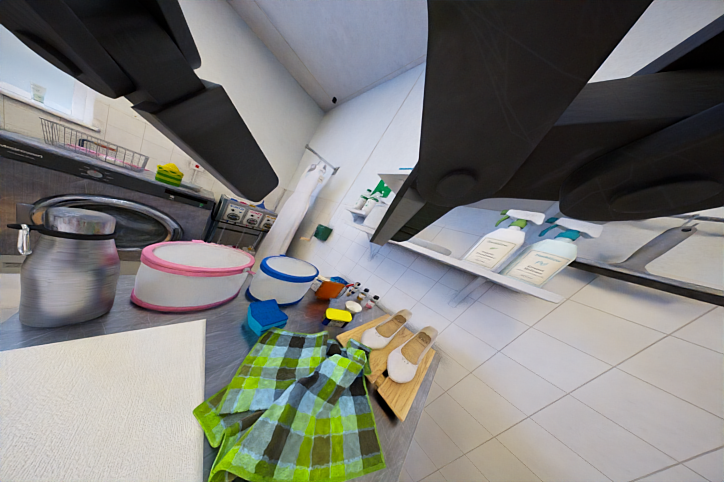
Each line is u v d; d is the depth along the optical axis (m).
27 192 0.713
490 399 0.460
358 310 0.610
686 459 0.287
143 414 0.183
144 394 0.198
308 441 0.212
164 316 0.306
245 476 0.156
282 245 1.220
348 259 0.974
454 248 0.609
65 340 0.219
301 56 1.203
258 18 1.060
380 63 1.034
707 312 0.303
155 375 0.218
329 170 1.377
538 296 0.291
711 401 0.285
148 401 0.194
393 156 0.923
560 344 0.403
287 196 1.896
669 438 0.300
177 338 0.274
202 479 0.158
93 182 0.797
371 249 0.811
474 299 0.535
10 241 0.761
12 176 0.673
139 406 0.187
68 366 0.196
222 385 0.239
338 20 0.902
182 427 0.184
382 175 0.637
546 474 0.375
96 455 0.149
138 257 1.073
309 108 1.632
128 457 0.155
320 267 1.143
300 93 1.521
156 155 1.242
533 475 0.386
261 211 1.513
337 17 0.891
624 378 0.340
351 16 0.863
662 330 0.326
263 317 0.350
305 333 0.406
